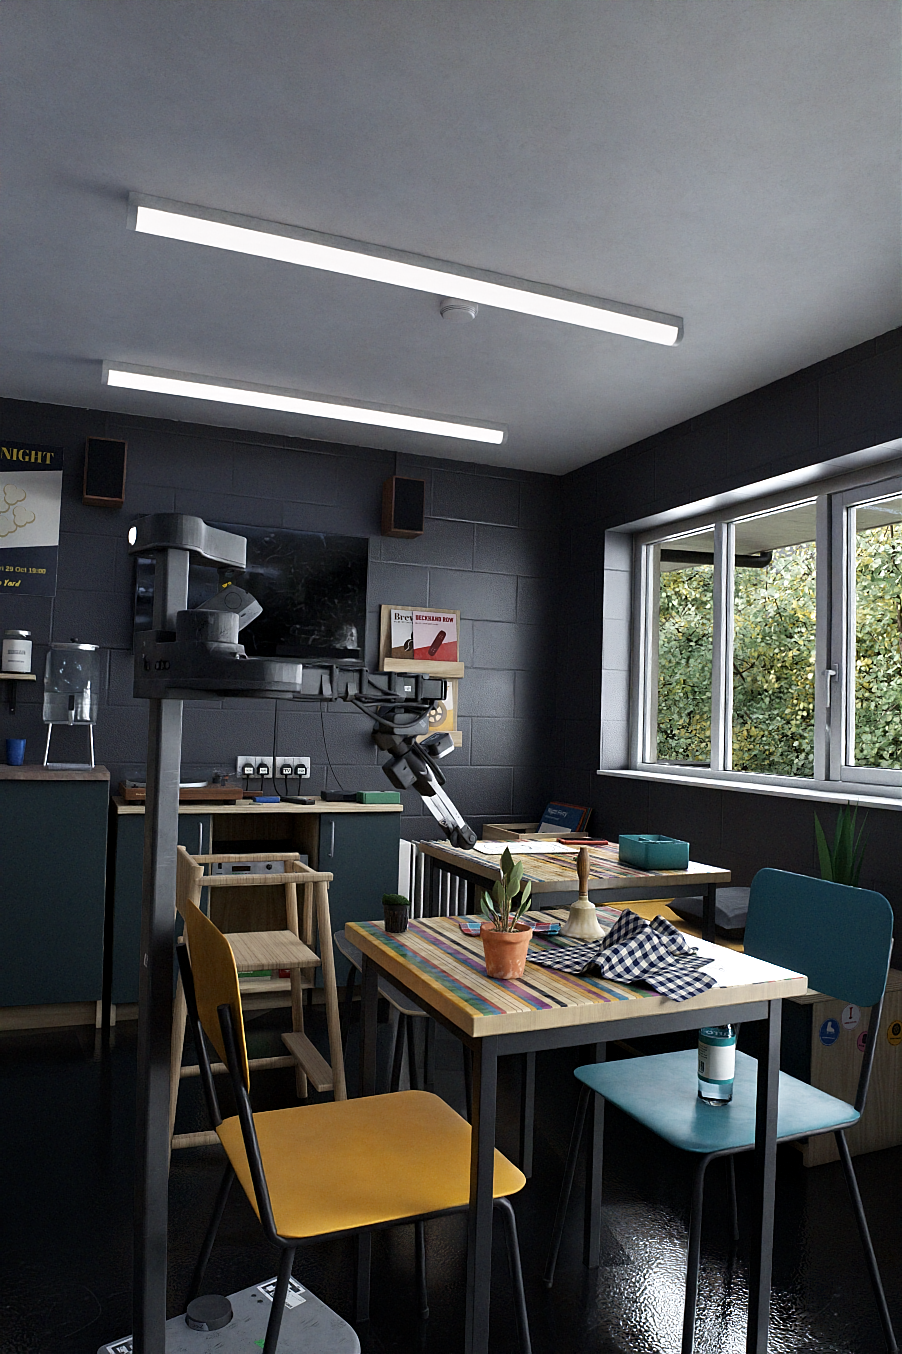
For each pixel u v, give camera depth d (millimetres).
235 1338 1388
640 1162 2355
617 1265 1888
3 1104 2558
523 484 4444
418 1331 1659
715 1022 1406
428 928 1718
